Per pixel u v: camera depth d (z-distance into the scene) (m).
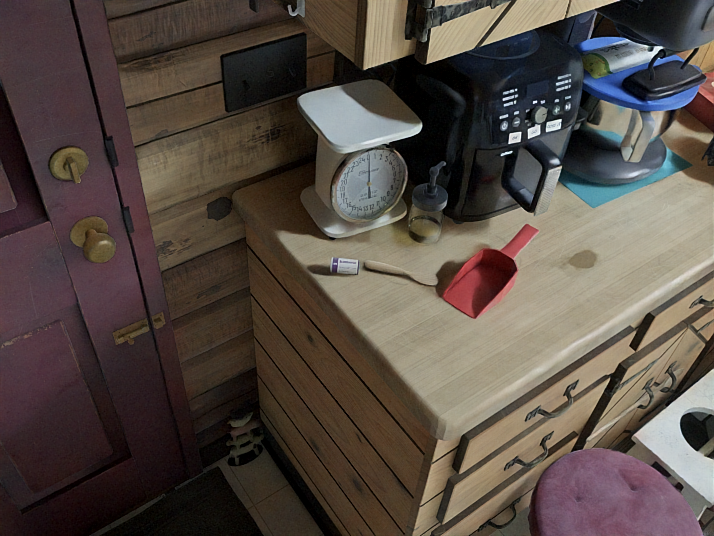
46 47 0.939
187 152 1.208
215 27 1.090
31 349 1.267
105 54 0.992
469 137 1.146
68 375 1.365
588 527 1.366
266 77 1.198
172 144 1.187
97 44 0.976
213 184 1.291
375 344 1.083
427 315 1.131
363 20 0.789
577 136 1.458
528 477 1.483
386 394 1.144
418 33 0.827
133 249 1.256
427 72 1.178
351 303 1.141
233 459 1.920
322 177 1.241
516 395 1.060
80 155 1.062
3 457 1.411
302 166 1.394
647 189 1.399
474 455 1.143
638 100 1.258
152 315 1.387
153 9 1.009
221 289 1.488
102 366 1.396
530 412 1.179
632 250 1.268
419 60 0.858
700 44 1.202
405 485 1.230
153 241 1.267
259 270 1.432
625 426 1.768
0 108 0.968
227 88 1.165
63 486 1.589
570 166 1.397
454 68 1.125
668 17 1.157
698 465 1.535
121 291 1.299
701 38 1.191
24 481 1.492
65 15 0.928
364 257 1.218
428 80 1.181
